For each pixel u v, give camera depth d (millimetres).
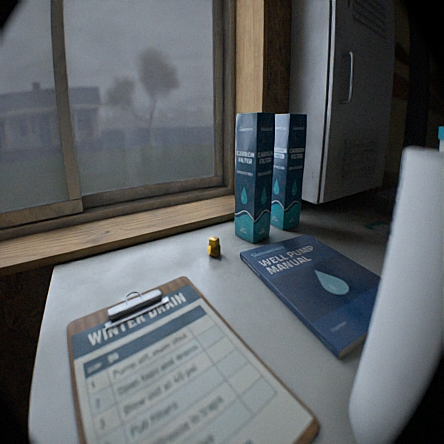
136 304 374
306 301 375
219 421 228
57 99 580
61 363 286
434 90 1870
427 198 136
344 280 419
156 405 243
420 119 795
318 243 554
